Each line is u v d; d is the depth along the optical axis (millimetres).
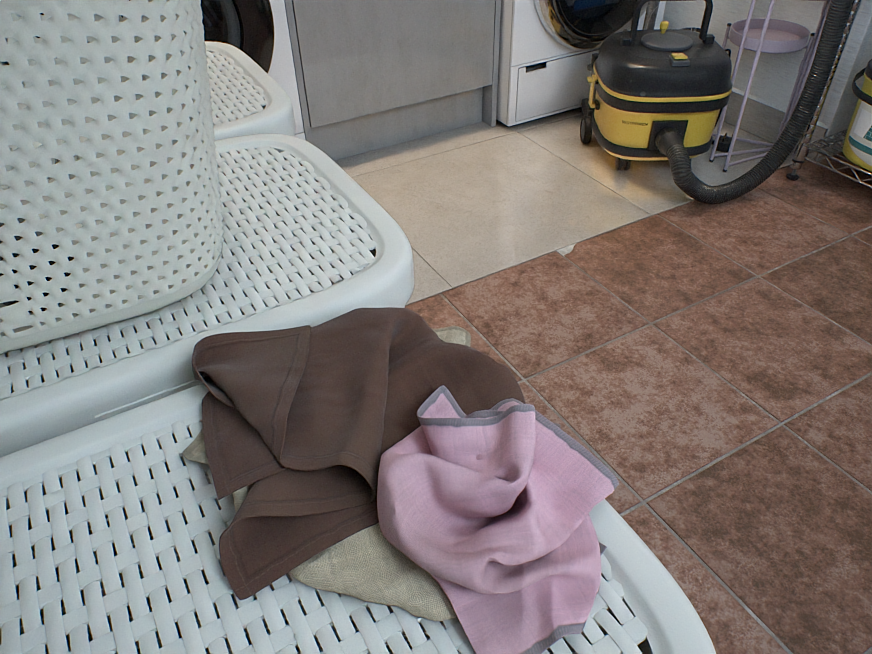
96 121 397
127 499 388
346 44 1812
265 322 503
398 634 328
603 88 1830
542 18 1985
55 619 335
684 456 1171
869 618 953
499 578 328
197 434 424
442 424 370
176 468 406
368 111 1953
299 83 1805
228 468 378
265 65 1669
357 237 597
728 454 1176
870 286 1531
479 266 1611
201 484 397
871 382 1302
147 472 404
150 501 387
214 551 362
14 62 358
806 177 1919
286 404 395
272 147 737
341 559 344
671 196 1850
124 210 441
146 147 423
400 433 403
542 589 338
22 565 359
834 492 1112
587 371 1334
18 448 445
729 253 1638
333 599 340
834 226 1725
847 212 1772
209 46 983
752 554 1028
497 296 1522
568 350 1381
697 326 1433
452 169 1988
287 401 397
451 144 2115
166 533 373
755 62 1754
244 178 682
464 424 366
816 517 1076
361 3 1773
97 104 392
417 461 351
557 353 1375
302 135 1868
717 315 1460
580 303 1499
